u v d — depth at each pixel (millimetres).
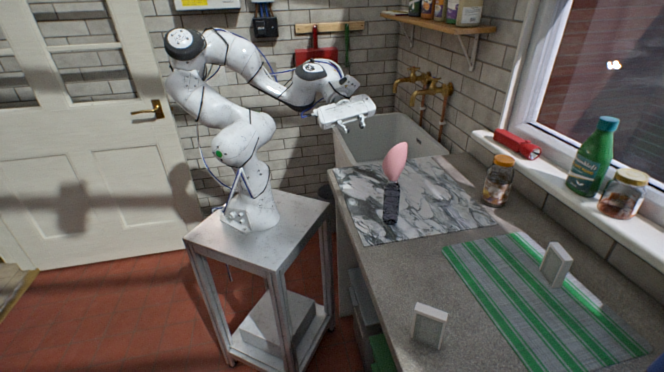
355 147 1951
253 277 2004
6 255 2129
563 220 958
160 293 1917
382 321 716
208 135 2027
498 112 1176
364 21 1882
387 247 902
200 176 2153
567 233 932
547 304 729
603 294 750
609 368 608
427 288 778
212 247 1087
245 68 1088
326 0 1788
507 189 1006
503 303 735
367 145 1961
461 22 1120
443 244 906
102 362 1570
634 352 632
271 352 1416
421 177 1213
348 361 1543
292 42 1859
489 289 769
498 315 709
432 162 1311
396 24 1927
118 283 1991
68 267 2118
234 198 1168
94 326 1740
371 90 2099
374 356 1148
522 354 634
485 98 1238
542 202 1028
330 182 1232
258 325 1439
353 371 1503
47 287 1979
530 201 1070
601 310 713
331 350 1592
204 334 1683
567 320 694
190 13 1689
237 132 954
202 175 2152
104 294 1922
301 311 1495
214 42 1047
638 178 718
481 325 691
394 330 686
